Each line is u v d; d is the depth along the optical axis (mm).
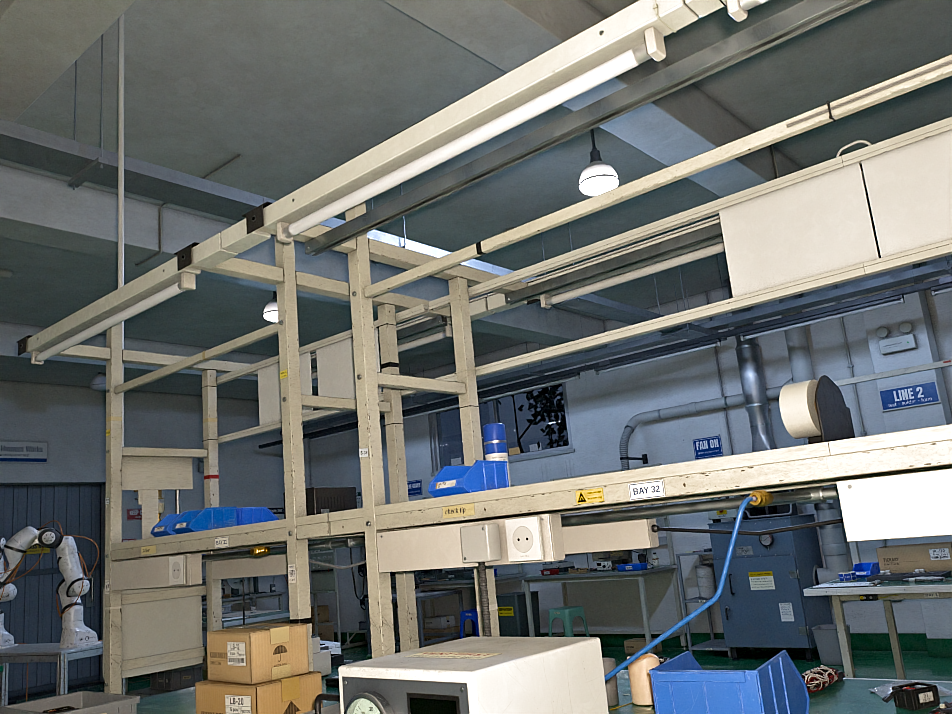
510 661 1104
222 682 1869
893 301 6107
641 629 8394
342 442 11783
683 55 4053
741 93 4469
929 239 1566
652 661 1935
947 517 1134
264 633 1834
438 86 4126
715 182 4868
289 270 2242
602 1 3580
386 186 1592
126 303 2254
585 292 2432
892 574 4509
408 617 2304
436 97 4226
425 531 1782
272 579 11333
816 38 4012
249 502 11313
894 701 1693
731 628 7109
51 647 4811
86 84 3835
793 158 5354
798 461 1278
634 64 1248
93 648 4642
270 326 2262
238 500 11190
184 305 7204
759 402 7602
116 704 2223
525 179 5296
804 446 1273
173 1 3328
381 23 3590
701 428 8188
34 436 9381
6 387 9265
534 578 8385
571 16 3430
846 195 1676
